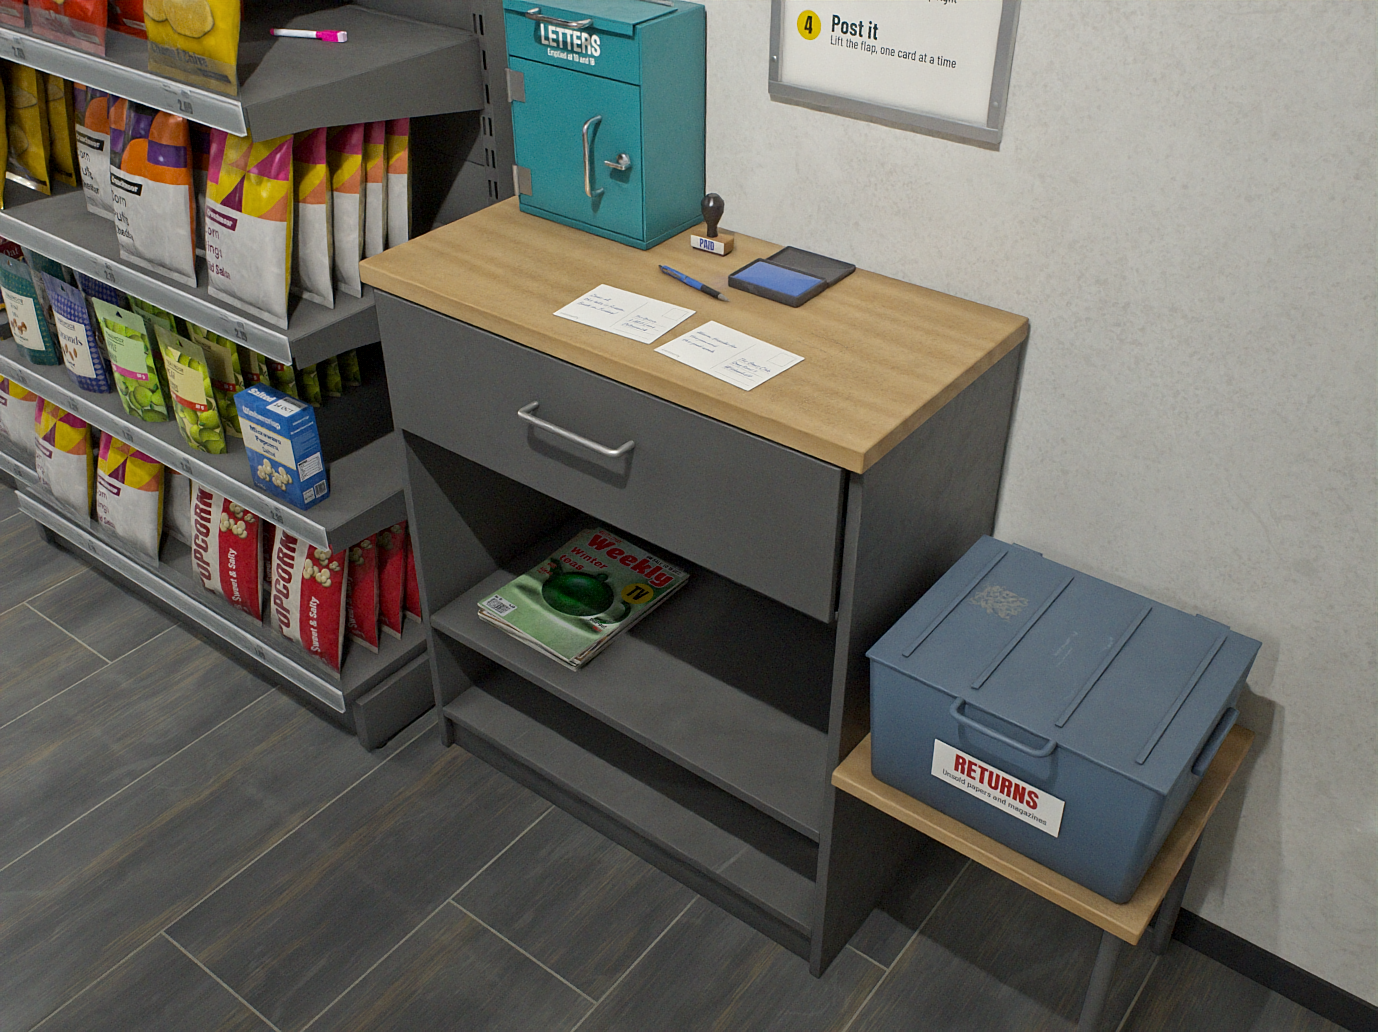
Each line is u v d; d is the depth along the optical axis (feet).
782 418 4.717
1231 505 5.253
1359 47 4.249
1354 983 5.969
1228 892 6.173
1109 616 5.200
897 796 5.323
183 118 6.192
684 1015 6.133
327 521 6.758
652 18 5.454
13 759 7.508
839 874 5.987
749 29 5.621
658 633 6.878
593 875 6.805
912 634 5.110
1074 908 4.919
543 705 7.389
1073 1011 6.153
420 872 6.826
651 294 5.568
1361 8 4.197
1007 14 4.854
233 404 7.313
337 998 6.218
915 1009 6.159
